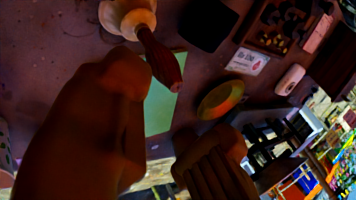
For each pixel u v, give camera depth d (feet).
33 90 0.913
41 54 0.816
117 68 0.177
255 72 1.744
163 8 0.962
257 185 1.561
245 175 0.267
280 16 1.286
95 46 0.939
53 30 0.774
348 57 1.853
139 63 0.196
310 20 1.600
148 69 0.204
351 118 2.777
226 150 0.265
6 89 0.814
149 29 0.725
